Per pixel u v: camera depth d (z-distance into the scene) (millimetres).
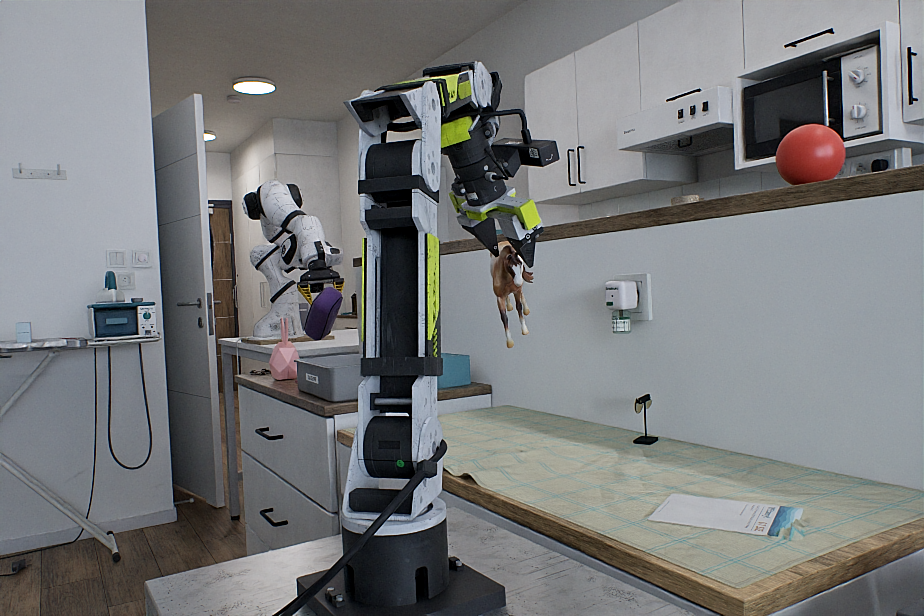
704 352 1120
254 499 2026
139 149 3239
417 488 599
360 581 596
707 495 862
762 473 947
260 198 2490
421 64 5119
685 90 2700
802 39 2242
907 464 862
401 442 621
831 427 944
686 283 1144
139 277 3239
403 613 574
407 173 647
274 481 1831
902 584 703
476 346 1715
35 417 3030
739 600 585
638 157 2929
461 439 1250
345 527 609
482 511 935
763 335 1026
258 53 4733
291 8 4022
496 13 4233
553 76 3378
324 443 1477
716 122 2417
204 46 4557
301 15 4128
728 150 2936
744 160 2443
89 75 3136
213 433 3450
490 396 1663
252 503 2050
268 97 5779
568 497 880
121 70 3202
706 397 1121
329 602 601
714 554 677
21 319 3004
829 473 933
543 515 818
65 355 3087
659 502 840
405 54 4888
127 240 3213
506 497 895
